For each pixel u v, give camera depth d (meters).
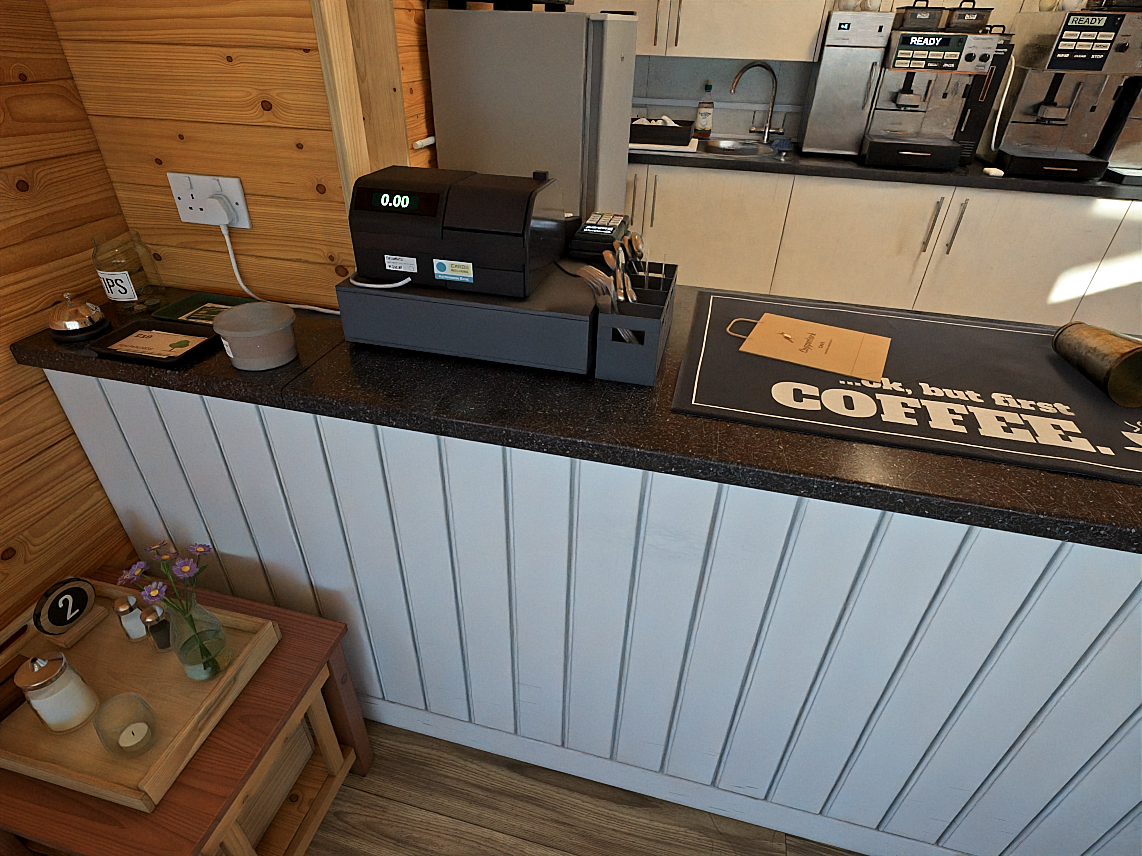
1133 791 0.942
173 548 1.251
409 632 1.200
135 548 1.284
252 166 1.033
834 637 0.928
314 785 1.187
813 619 0.916
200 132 1.023
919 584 0.833
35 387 1.046
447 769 1.335
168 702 0.965
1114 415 0.879
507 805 1.276
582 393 0.904
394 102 1.817
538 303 0.915
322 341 1.029
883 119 2.464
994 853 1.113
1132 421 0.866
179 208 1.103
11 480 1.031
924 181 2.365
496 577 1.046
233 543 1.186
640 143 2.670
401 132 1.859
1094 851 1.041
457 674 1.237
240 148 1.020
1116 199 2.261
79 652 1.036
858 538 0.818
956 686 0.917
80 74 1.020
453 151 2.020
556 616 1.062
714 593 0.938
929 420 0.856
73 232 1.067
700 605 0.960
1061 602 0.793
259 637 1.016
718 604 0.949
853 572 0.850
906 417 0.862
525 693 1.213
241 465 1.054
